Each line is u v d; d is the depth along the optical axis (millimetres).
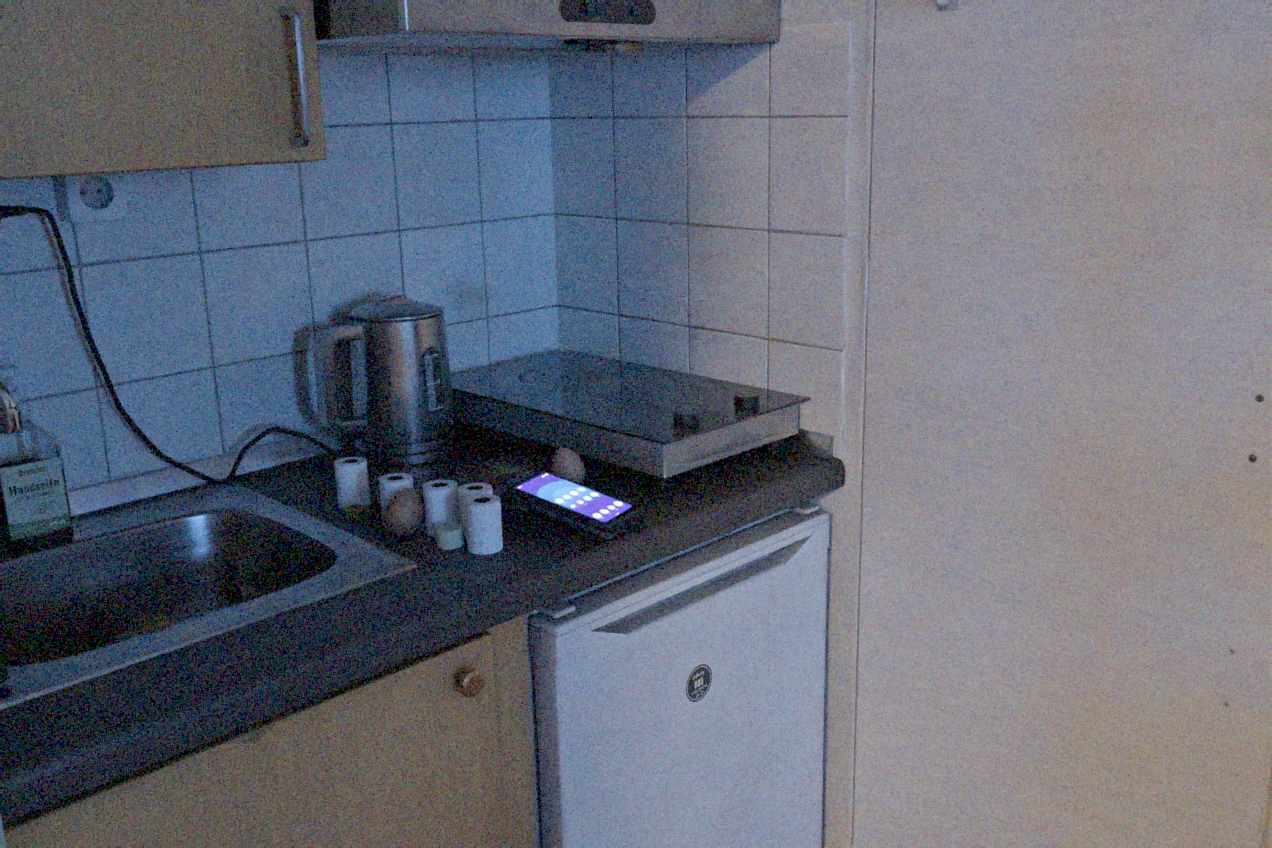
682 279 1775
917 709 1628
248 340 1609
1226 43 1186
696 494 1497
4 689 1030
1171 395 1296
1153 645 1368
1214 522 1290
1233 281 1227
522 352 1954
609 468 1610
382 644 1127
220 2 1170
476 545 1314
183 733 996
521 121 1873
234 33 1185
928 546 1562
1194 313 1261
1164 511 1327
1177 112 1233
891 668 1646
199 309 1554
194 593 1475
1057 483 1413
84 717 983
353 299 1713
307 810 1122
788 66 1562
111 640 1413
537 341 1973
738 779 1584
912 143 1459
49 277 1416
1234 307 1231
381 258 1735
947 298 1468
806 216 1590
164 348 1529
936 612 1574
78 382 1461
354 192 1685
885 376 1556
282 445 1664
